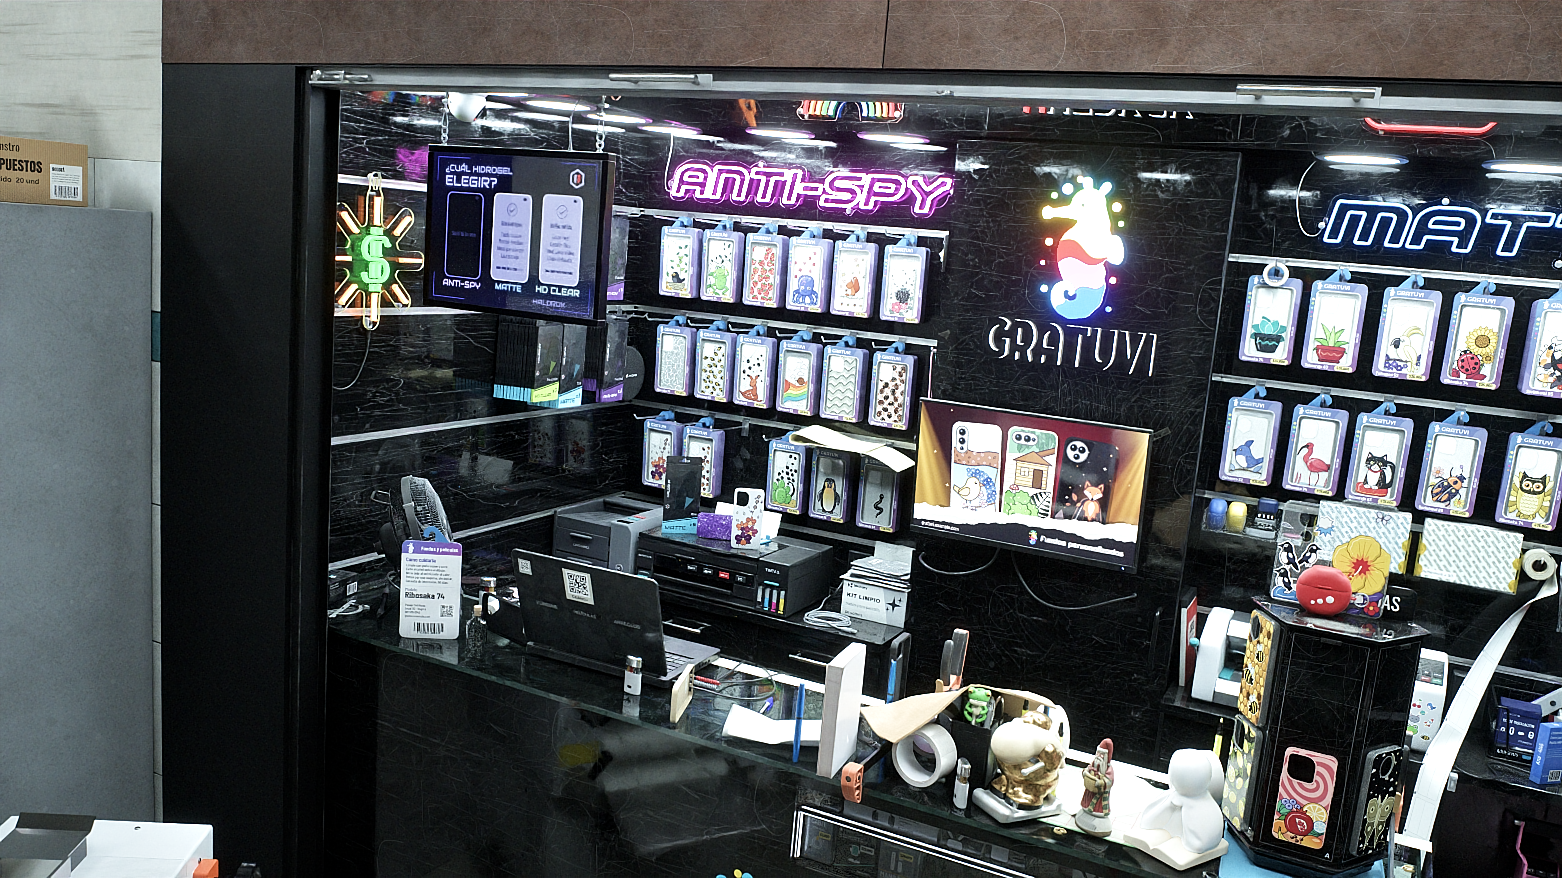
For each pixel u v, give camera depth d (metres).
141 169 2.399
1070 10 1.535
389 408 2.815
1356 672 1.652
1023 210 2.876
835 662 1.932
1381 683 1.660
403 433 2.869
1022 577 2.975
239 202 2.277
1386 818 1.714
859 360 3.283
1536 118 1.346
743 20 1.748
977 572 3.028
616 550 3.336
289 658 2.368
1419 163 2.632
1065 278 2.826
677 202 3.554
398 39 2.050
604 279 2.285
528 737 2.246
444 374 2.962
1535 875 2.569
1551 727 2.432
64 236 2.243
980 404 2.977
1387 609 1.739
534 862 2.273
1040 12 1.552
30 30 2.526
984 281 2.939
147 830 1.934
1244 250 2.854
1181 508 2.782
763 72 1.763
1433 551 2.689
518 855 2.290
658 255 3.604
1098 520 2.794
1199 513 2.916
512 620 2.454
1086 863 1.775
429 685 2.348
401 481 2.543
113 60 2.410
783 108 3.135
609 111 3.079
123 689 2.496
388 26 2.057
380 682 2.410
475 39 1.974
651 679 2.270
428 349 2.900
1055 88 1.572
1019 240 2.888
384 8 2.057
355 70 2.127
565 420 3.428
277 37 2.181
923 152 3.192
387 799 2.438
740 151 3.441
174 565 2.482
